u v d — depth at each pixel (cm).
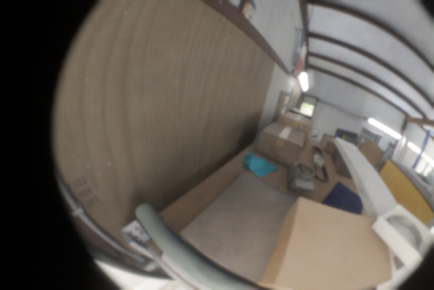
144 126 23.4
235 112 66.6
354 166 51.9
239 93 62.7
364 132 455.8
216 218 24.5
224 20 31.2
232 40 40.3
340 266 9.0
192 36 25.2
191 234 18.3
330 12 137.0
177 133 35.5
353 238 14.3
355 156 66.8
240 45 46.1
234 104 62.5
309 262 11.0
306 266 10.3
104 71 8.5
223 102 53.4
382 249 8.7
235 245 19.2
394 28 66.6
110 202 12.7
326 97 508.4
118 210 14.9
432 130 179.4
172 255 11.6
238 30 40.0
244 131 87.8
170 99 28.8
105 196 11.4
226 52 41.0
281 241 18.4
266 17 81.1
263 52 67.1
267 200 34.4
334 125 523.5
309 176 49.9
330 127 534.0
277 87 123.5
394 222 14.2
